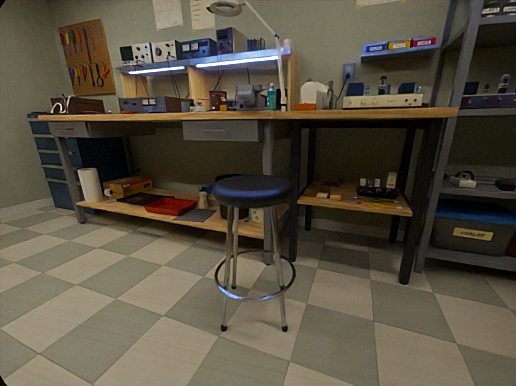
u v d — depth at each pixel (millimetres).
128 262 1445
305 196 1373
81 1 2141
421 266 1316
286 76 1683
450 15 1278
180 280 1277
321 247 1622
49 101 2385
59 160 2166
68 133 1671
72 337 938
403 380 777
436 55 1357
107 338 932
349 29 1471
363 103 1053
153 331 961
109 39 2147
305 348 886
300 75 1648
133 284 1245
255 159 1955
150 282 1261
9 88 2105
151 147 2329
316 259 1477
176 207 1823
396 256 1505
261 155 1926
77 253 1548
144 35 2005
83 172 1861
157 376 790
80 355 864
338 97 1531
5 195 2149
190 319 1020
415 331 959
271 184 865
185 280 1277
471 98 1081
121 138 2381
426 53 1314
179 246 1637
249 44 1538
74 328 979
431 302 1115
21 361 837
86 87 2386
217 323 999
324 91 1301
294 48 1613
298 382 770
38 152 2247
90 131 1613
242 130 1181
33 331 964
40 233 1835
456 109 913
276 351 874
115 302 1119
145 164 2422
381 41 1430
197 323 999
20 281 1274
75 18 2219
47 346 899
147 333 952
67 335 947
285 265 1417
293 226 1369
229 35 1461
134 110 1524
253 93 1074
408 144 1452
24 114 2218
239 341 915
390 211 1152
